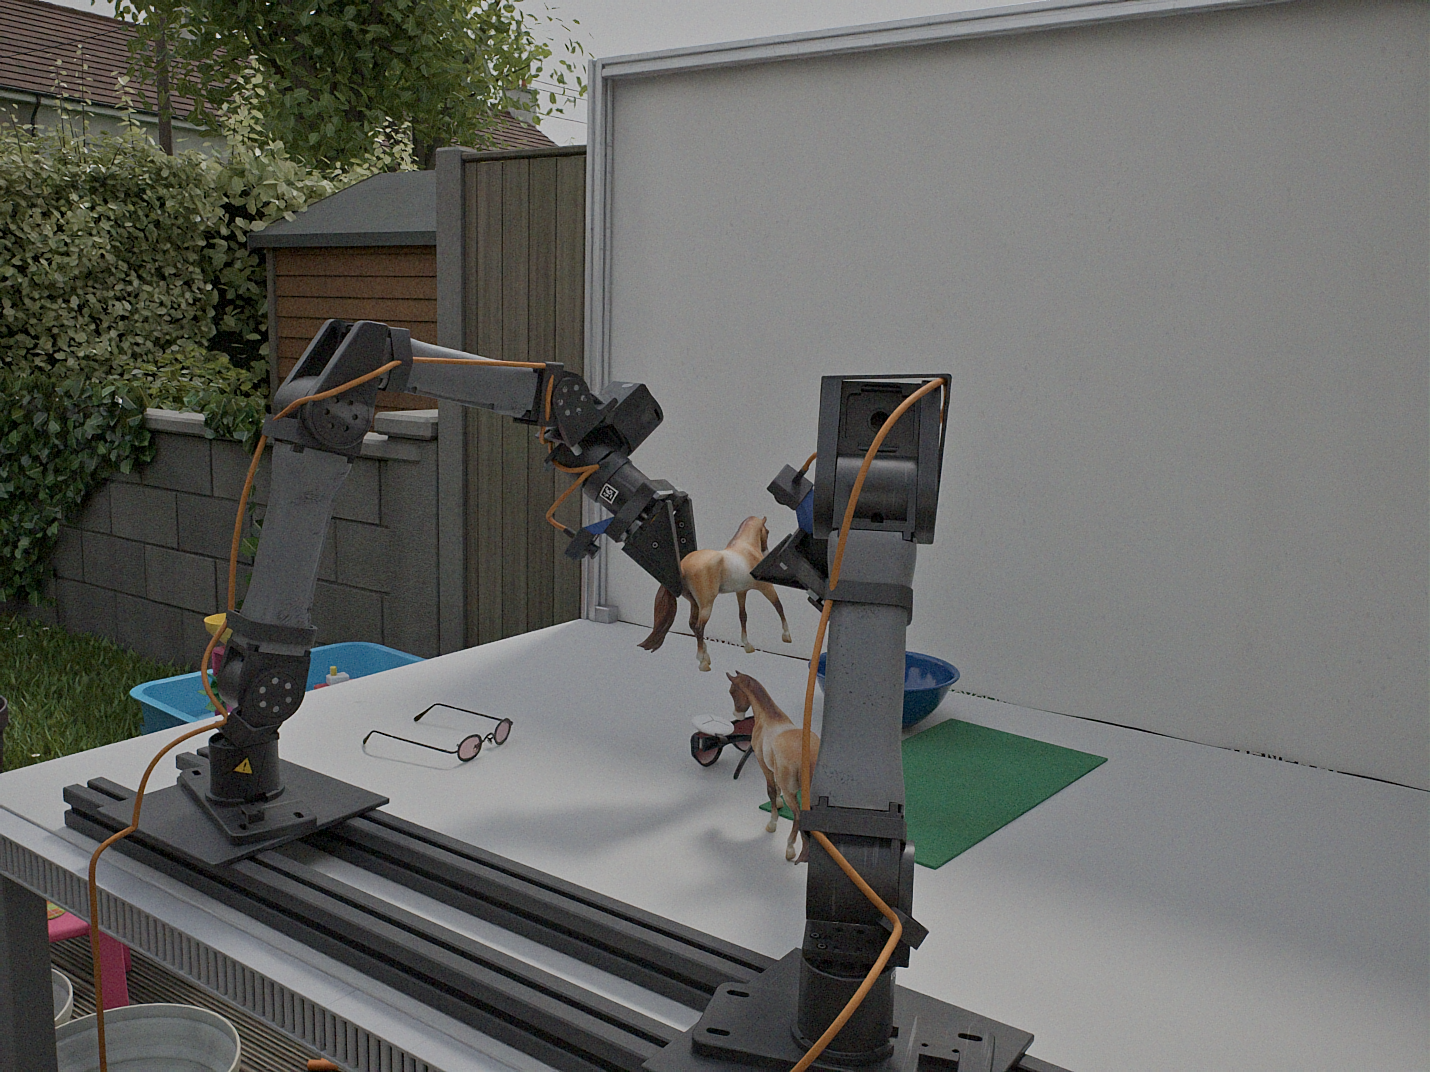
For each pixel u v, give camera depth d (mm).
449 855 1063
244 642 1108
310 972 949
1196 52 1455
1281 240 1425
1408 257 1358
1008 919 1064
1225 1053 874
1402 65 1336
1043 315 1597
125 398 4483
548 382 1250
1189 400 1506
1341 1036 900
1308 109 1394
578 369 3386
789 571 1274
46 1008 1341
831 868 756
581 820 1246
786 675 1789
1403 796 1385
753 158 1822
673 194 1913
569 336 3389
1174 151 1483
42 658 4719
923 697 1506
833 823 761
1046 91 1562
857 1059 749
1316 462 1436
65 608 5094
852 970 761
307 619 1134
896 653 811
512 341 3509
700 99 1867
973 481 1690
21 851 1161
